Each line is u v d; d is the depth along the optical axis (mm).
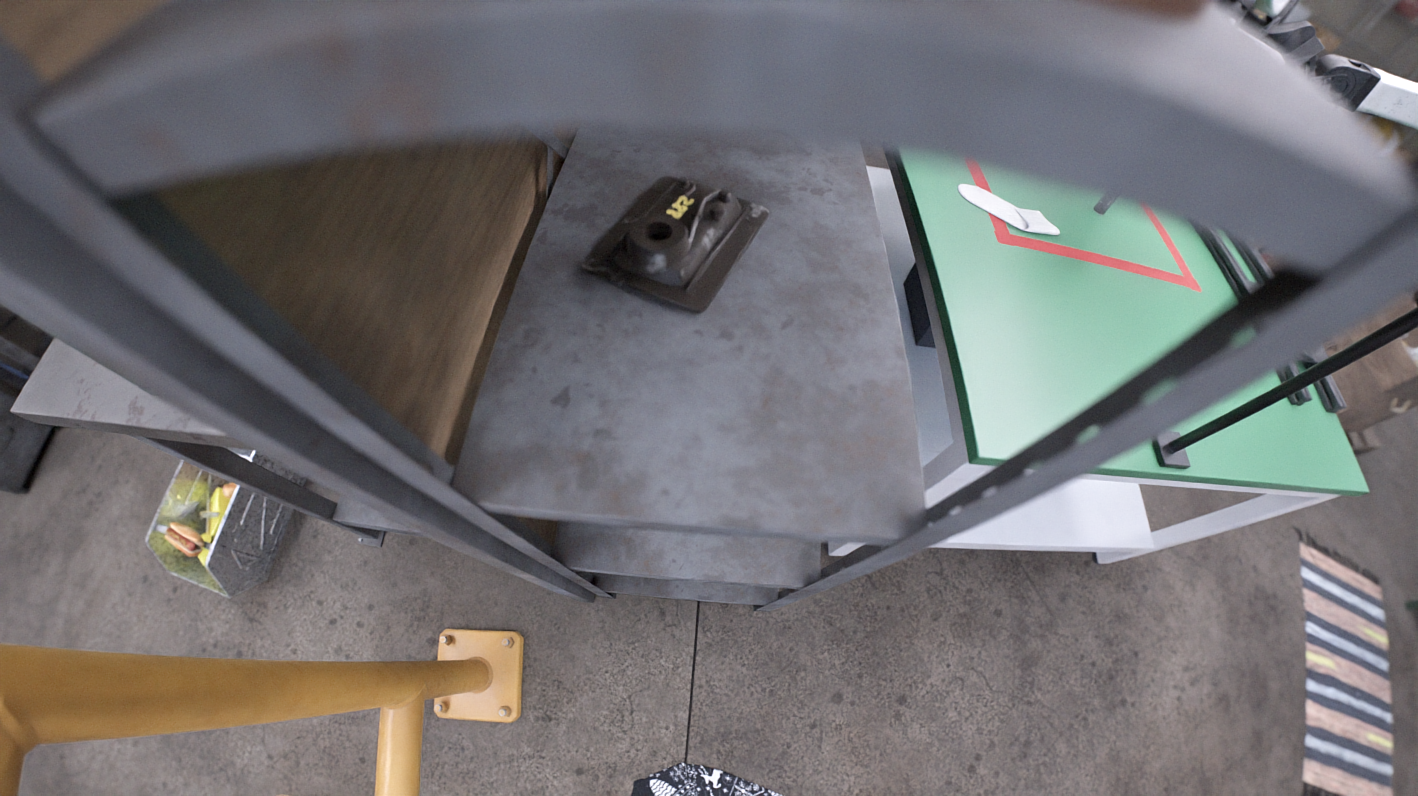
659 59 74
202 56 65
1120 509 1039
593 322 477
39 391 405
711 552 739
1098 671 1079
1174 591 1163
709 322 478
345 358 288
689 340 468
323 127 84
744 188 572
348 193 263
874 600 1182
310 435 251
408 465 301
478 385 498
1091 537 1009
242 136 83
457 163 388
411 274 351
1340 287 80
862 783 995
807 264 515
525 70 76
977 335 626
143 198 123
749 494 403
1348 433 1257
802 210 556
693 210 510
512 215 527
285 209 216
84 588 1111
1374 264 71
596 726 1053
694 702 1081
